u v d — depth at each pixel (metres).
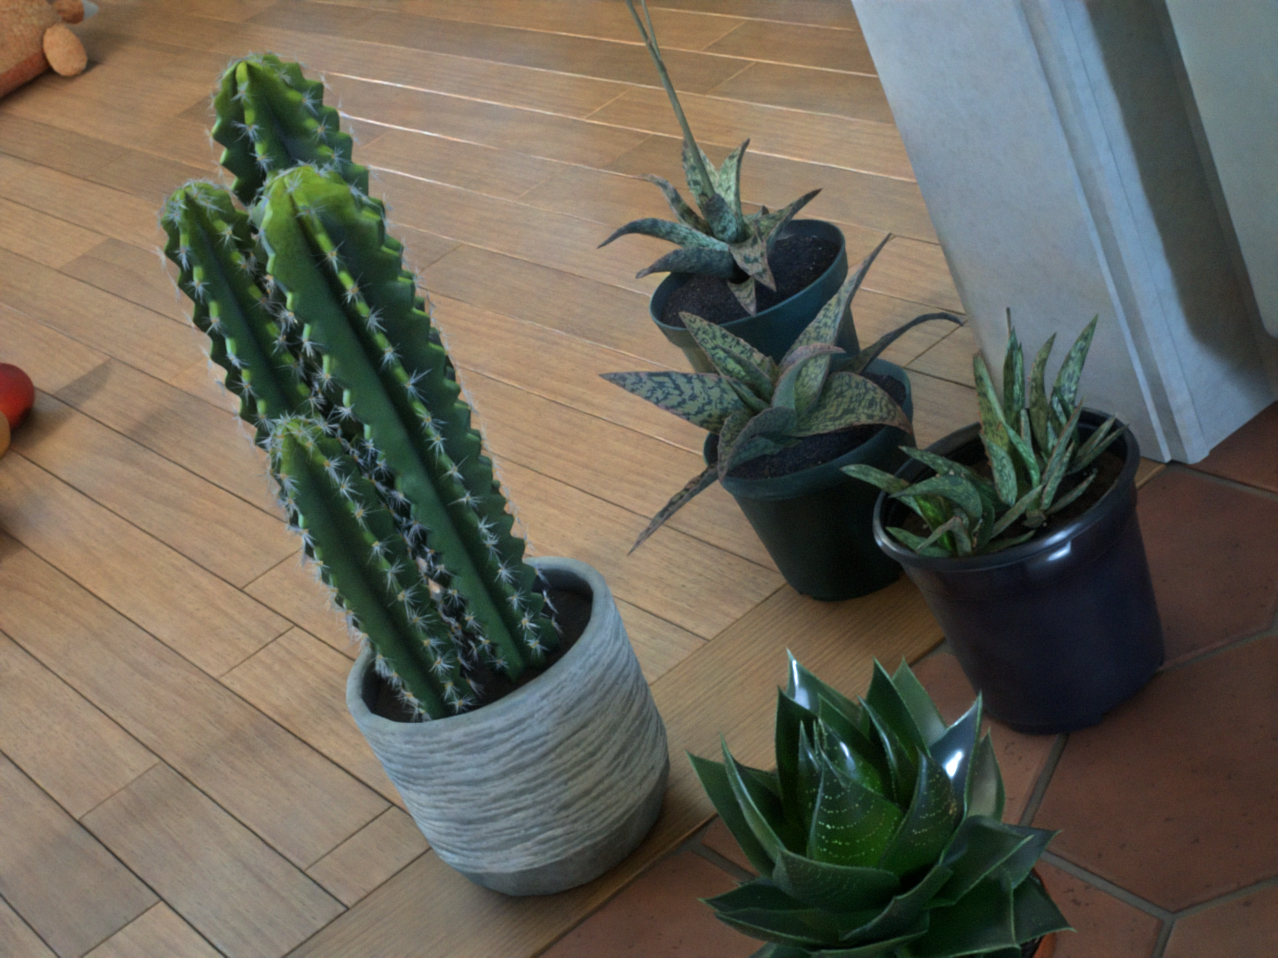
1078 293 1.254
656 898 1.136
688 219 1.432
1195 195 1.227
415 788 1.134
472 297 1.810
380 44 2.438
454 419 1.079
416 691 1.106
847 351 1.434
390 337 1.056
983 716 1.156
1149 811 1.056
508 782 1.113
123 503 1.739
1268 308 1.161
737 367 1.285
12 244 2.347
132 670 1.521
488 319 1.765
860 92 1.857
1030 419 1.148
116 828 1.371
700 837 1.166
